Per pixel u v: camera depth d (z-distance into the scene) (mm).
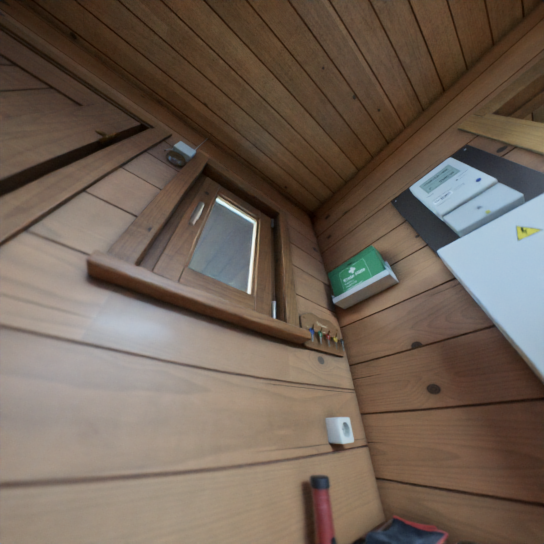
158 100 918
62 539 185
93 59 757
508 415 374
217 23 720
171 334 390
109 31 725
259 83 875
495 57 715
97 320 318
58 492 200
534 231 389
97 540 198
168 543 230
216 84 876
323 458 448
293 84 877
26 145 381
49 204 349
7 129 371
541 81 562
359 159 1149
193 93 901
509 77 641
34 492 190
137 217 468
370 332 725
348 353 763
